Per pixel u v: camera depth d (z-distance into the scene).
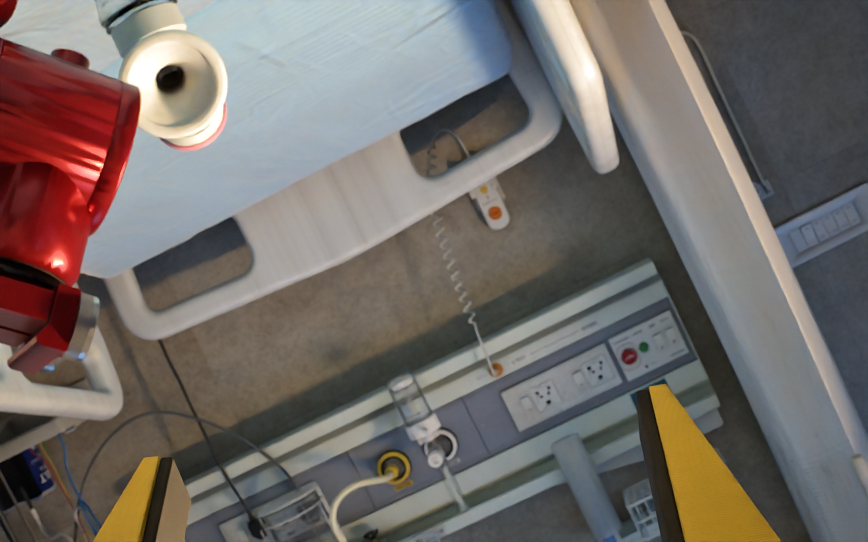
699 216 1.871
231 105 1.681
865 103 2.267
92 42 1.299
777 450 2.173
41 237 0.665
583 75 1.499
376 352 2.381
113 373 2.093
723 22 2.282
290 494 2.345
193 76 0.915
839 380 1.784
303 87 1.730
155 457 0.173
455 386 2.306
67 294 0.660
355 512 2.344
